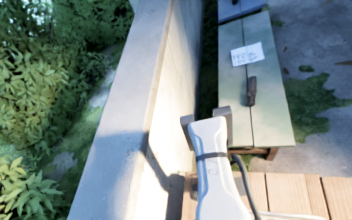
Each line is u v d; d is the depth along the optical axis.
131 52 0.816
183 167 1.109
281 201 0.564
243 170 0.237
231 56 1.328
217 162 0.254
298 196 0.550
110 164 0.561
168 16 0.832
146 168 0.607
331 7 1.603
